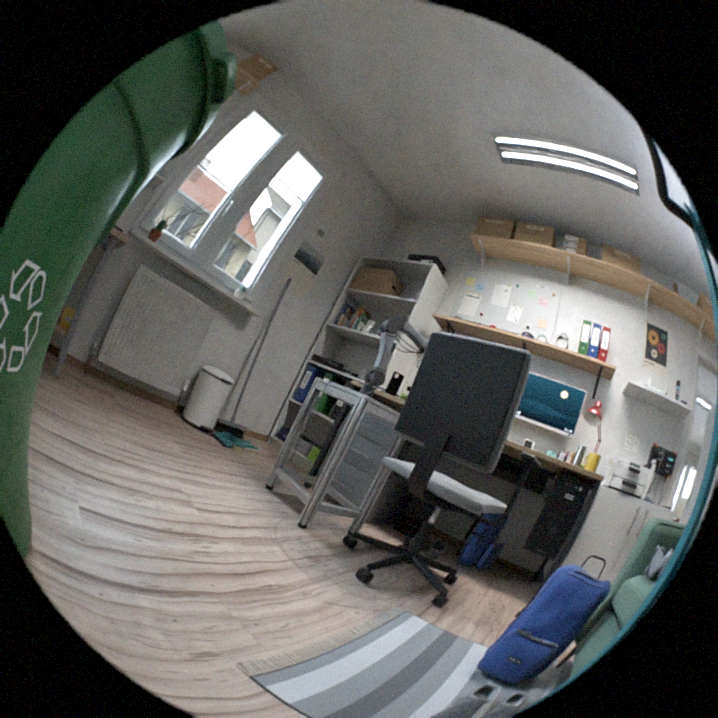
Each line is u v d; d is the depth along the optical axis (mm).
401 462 1270
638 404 1590
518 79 987
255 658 410
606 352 1699
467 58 1015
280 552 1007
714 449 66
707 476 66
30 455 471
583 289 2100
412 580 1188
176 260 1719
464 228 2934
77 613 167
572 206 1895
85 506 546
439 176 2496
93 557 399
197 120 328
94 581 327
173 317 1853
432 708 310
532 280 2387
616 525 1120
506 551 1803
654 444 1351
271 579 798
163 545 661
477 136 1800
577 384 1943
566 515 1229
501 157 1863
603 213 1693
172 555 644
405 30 896
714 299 84
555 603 515
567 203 1905
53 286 249
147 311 1700
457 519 2089
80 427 911
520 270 2475
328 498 1973
